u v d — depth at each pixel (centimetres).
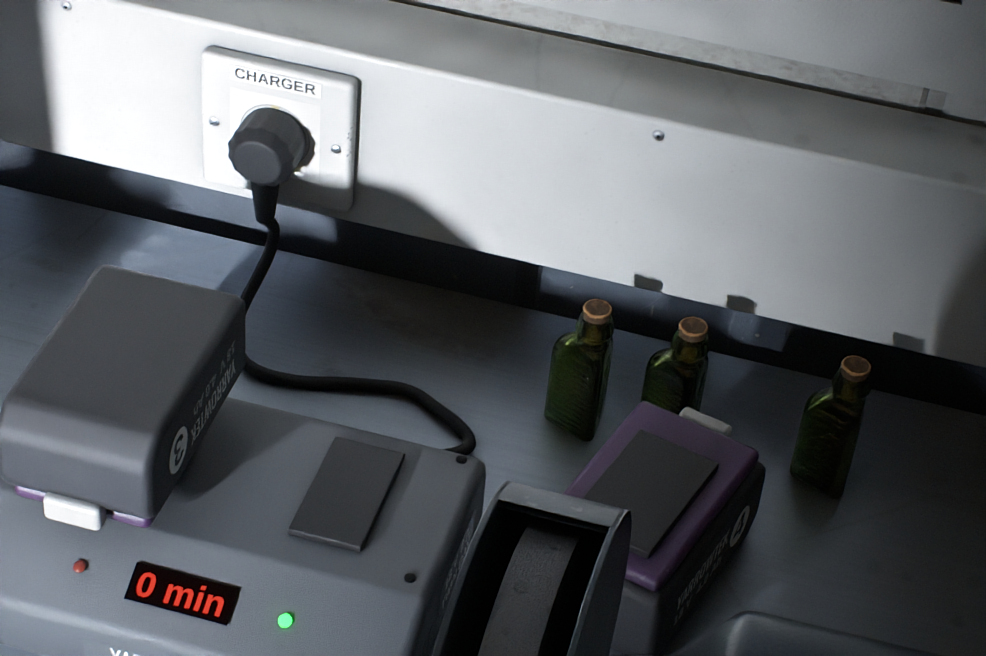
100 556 97.0
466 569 74.4
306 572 96.1
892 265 106.7
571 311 122.5
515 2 110.5
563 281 121.3
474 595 77.4
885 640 102.9
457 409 113.4
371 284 121.0
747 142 104.5
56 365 95.5
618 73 108.1
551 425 113.0
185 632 95.4
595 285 120.8
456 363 116.3
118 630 95.7
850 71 105.3
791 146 104.3
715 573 104.1
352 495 99.4
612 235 110.3
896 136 105.6
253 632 95.2
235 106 110.5
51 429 93.2
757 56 108.6
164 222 126.7
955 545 108.4
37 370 95.1
